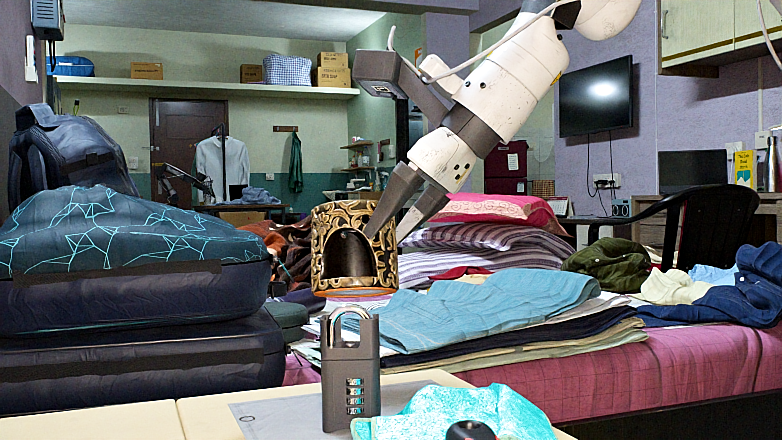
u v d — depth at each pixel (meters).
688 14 3.363
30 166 1.264
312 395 0.709
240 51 9.160
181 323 0.929
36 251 0.857
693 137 3.857
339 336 0.614
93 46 8.517
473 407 0.584
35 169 1.243
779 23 2.902
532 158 7.400
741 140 3.560
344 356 0.588
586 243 4.197
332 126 9.630
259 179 9.278
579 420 1.150
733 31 3.120
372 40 8.671
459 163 0.702
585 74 4.528
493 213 2.052
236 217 4.614
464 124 0.687
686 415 1.217
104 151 1.249
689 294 1.574
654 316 1.458
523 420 0.540
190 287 0.907
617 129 4.273
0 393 0.842
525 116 0.695
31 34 2.667
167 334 0.917
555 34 0.675
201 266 0.912
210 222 0.986
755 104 3.476
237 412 0.656
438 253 2.178
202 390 0.911
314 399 0.694
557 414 1.145
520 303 1.118
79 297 0.867
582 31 0.705
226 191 6.679
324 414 0.591
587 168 4.740
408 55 7.609
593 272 1.876
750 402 1.272
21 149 1.315
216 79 9.054
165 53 8.821
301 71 8.988
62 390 0.860
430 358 1.014
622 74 4.196
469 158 0.716
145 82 8.224
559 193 5.051
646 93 4.192
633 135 4.307
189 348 0.905
